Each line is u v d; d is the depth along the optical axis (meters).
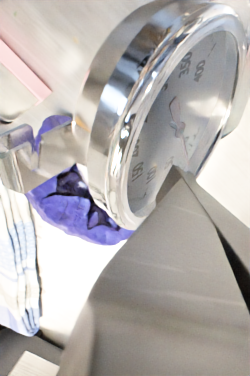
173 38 0.074
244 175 0.166
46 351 0.353
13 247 0.223
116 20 0.125
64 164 0.091
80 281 0.275
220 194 0.178
